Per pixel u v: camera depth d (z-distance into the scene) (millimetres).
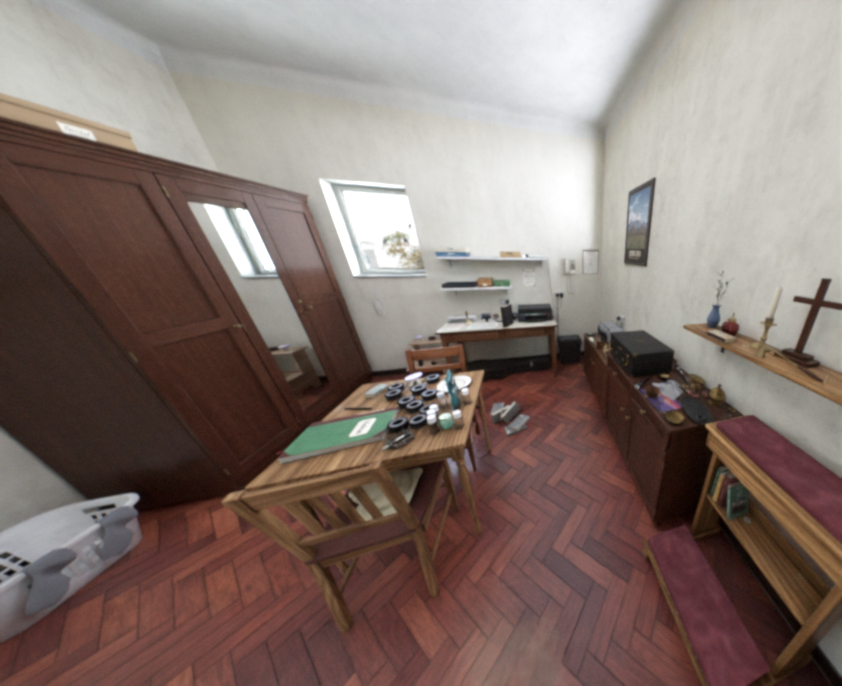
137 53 1608
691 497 1335
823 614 692
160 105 1693
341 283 2496
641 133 1909
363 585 1116
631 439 1556
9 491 1113
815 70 788
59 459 1199
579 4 1337
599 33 1511
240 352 1564
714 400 1205
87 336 1072
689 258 1472
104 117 1458
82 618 999
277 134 2005
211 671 883
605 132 2665
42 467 1191
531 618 1028
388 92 2091
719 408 1213
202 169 1429
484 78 1932
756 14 959
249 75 1857
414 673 889
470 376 1575
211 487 1446
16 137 916
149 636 958
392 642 957
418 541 988
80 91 1384
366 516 978
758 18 953
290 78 1917
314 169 2140
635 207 2082
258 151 2010
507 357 3327
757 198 1018
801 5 811
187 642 946
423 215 2482
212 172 1475
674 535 1200
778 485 749
